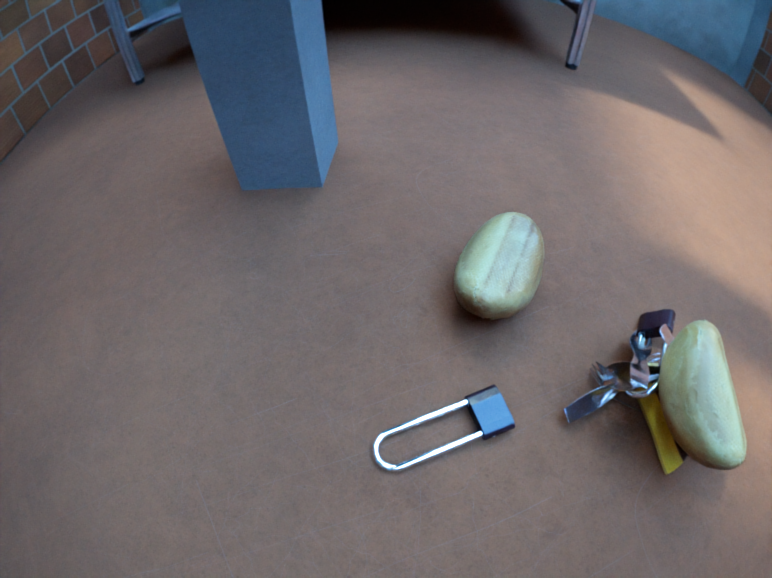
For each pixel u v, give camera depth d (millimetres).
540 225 511
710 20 919
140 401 411
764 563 322
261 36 311
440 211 518
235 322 449
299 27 316
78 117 810
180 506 365
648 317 430
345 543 354
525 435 394
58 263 514
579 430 395
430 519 363
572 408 386
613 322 448
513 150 587
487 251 391
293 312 453
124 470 378
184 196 552
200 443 391
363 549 352
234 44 316
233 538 354
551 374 420
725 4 709
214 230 514
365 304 456
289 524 361
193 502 367
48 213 583
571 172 568
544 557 346
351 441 393
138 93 801
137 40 1251
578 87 730
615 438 391
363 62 752
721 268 497
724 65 1184
